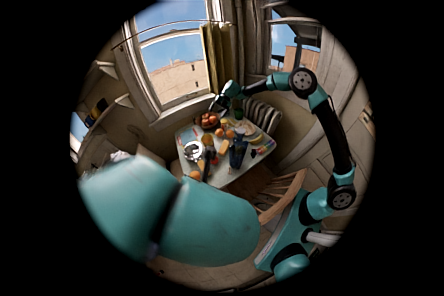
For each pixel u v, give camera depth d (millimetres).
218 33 271
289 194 250
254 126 673
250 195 584
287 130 652
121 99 233
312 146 447
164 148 855
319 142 378
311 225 115
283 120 650
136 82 297
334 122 102
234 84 390
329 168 310
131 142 535
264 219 194
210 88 679
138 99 385
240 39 384
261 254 118
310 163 500
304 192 246
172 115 665
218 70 540
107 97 178
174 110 639
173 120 703
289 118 580
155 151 797
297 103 438
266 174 684
